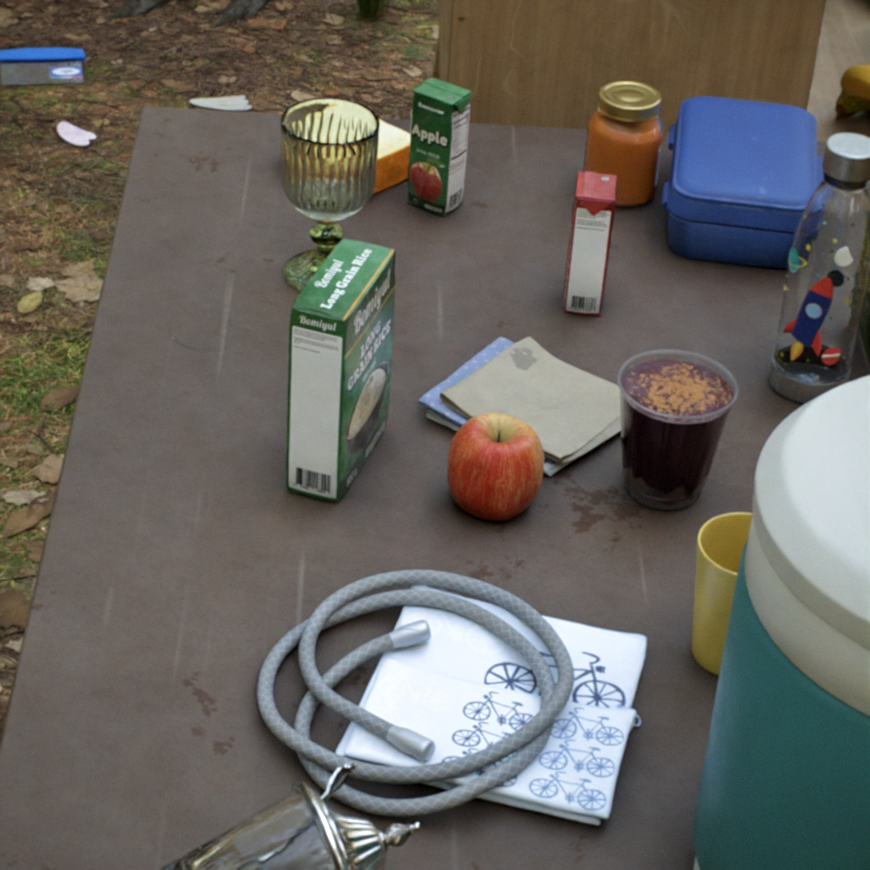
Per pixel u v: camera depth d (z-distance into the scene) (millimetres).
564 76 2395
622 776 1490
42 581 1621
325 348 1636
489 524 1707
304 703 1513
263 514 1701
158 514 1693
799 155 2072
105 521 1683
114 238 2024
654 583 1660
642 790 1480
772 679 1217
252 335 1904
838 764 1195
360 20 4430
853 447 1229
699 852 1359
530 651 1550
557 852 1429
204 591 1622
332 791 1395
